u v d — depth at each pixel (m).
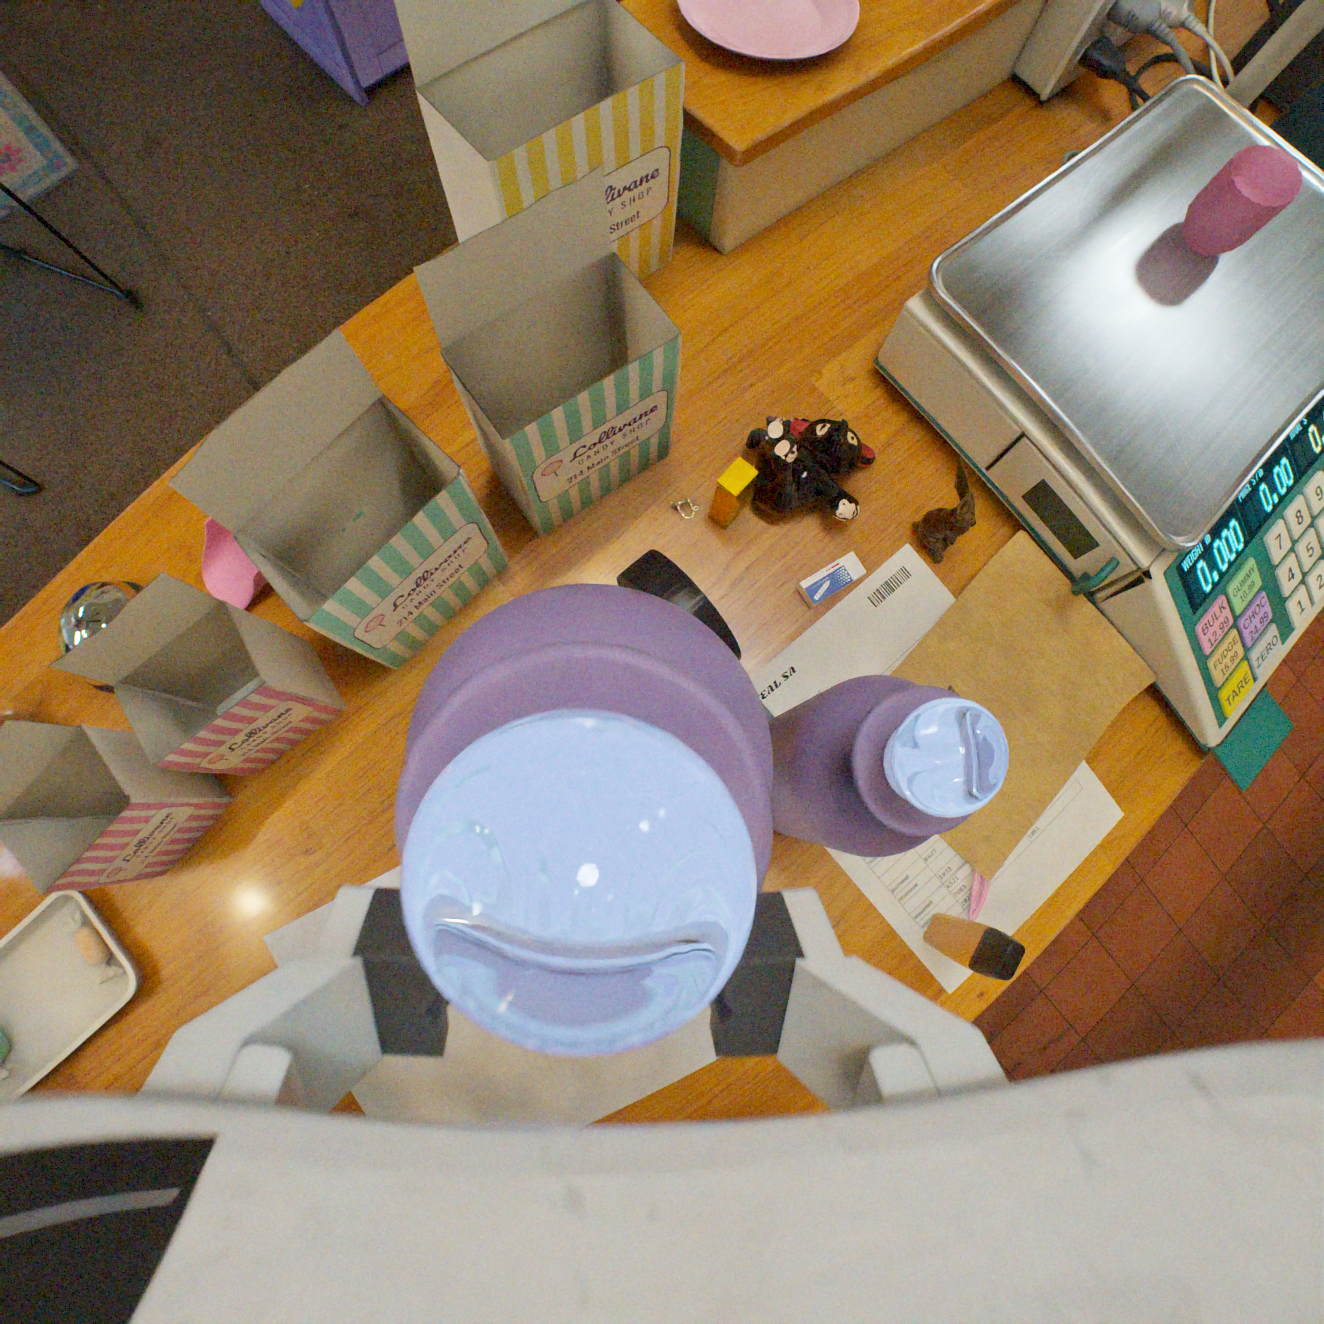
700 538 0.536
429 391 0.553
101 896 0.482
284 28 1.727
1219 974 1.349
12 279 1.594
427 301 0.349
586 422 0.419
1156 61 0.633
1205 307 0.457
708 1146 0.056
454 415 0.550
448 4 0.345
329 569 0.484
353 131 1.675
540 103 0.450
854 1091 0.085
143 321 1.574
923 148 0.606
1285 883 1.384
